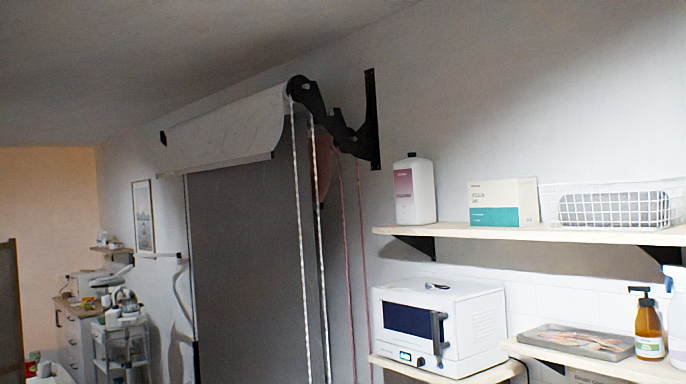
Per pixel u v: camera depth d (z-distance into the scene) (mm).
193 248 3269
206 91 3449
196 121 2858
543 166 1656
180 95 3522
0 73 2645
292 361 2415
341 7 2024
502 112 1763
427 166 1907
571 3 1555
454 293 1687
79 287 5420
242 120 2437
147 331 4623
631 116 1440
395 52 2148
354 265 2440
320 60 2559
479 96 1833
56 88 3063
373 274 2337
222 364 3031
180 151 3047
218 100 3484
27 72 2661
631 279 1465
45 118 4056
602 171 1511
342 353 2553
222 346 3017
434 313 1581
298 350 2367
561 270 1628
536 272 1697
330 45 2489
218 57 2627
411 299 1740
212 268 3064
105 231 5563
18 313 3190
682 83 1338
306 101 2084
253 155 2210
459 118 1908
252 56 2653
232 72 2968
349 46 2378
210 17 2034
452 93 1927
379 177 2269
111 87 3136
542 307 1679
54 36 2132
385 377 2312
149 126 4610
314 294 2235
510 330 1779
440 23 1953
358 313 2437
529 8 1663
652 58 1390
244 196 2694
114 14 1931
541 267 1682
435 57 1981
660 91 1380
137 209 4987
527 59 1679
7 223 5706
